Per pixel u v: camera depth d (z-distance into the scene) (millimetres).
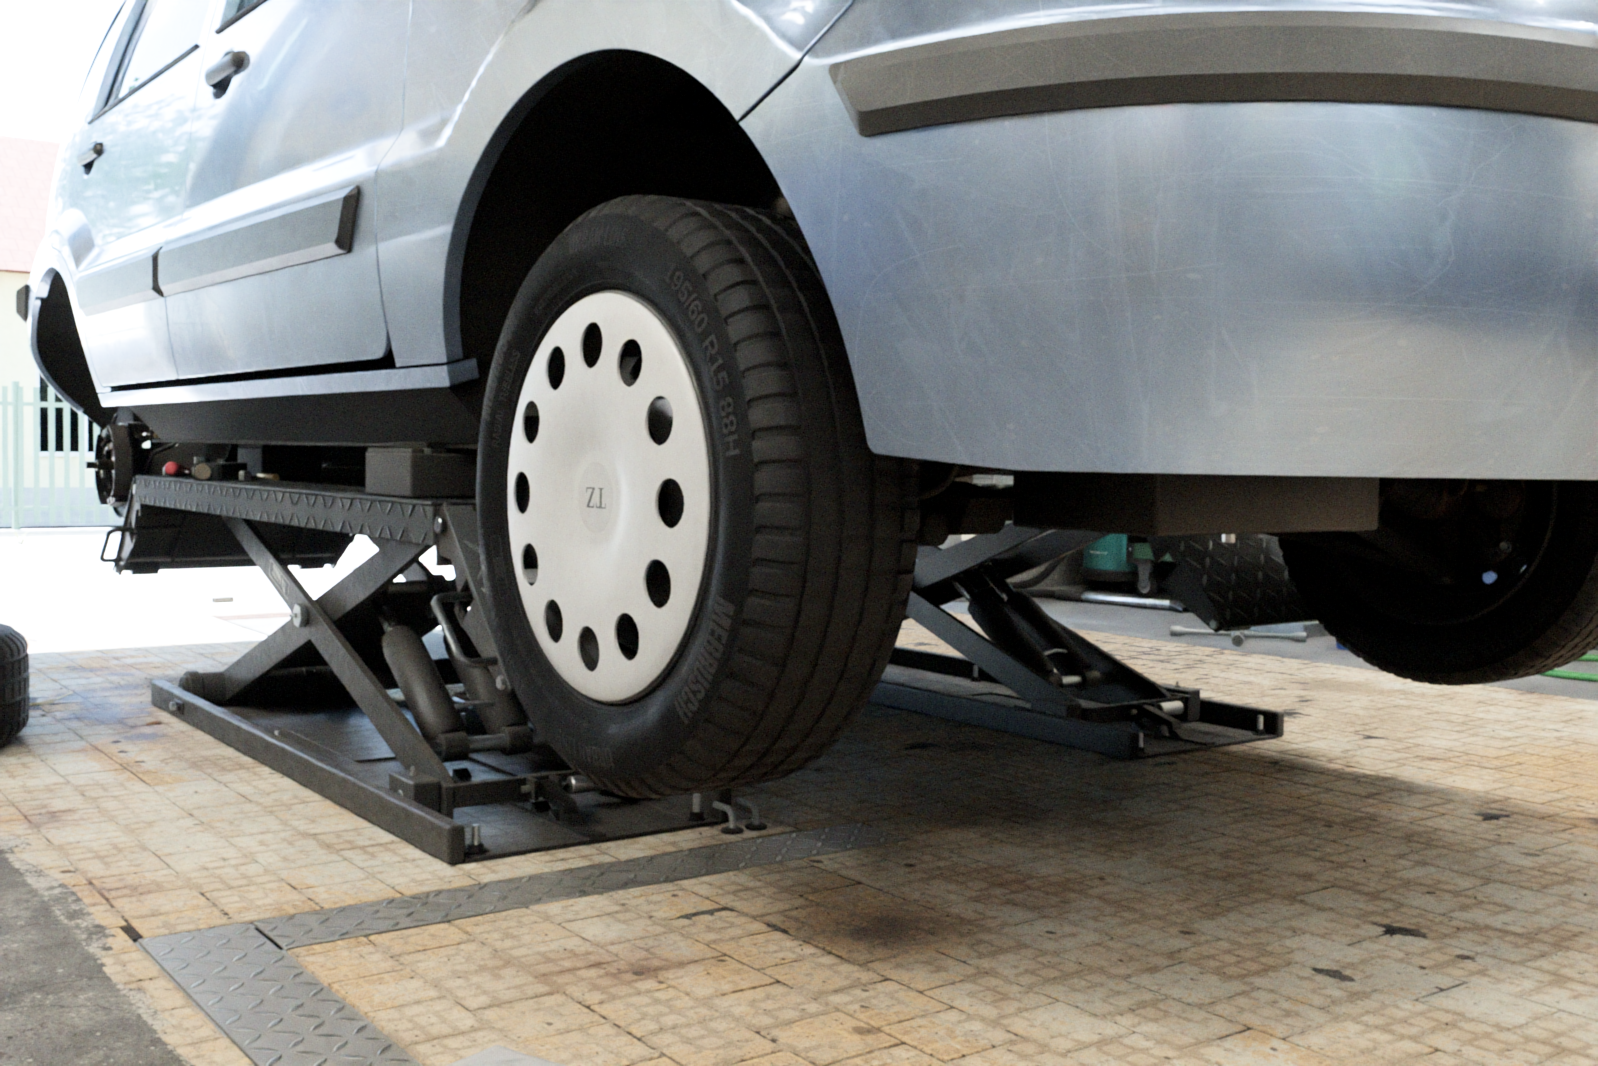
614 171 1834
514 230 1837
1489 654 2348
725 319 1381
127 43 3570
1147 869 2007
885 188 1229
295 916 1751
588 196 1848
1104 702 3304
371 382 2041
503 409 1732
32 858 1976
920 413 1262
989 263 1178
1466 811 2366
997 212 1166
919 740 2883
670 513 1494
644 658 1489
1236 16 1083
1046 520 1747
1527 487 2342
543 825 2162
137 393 2993
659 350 1460
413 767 2169
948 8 1195
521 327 1685
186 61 2833
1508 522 2369
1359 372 1122
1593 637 2326
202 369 2609
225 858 1989
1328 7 1089
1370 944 1710
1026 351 1180
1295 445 1146
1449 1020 1483
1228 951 1680
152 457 3573
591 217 1568
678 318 1432
